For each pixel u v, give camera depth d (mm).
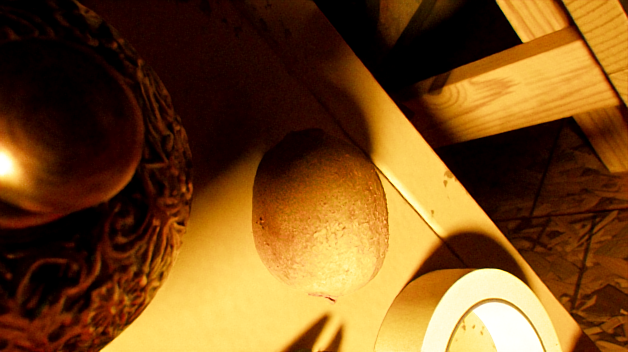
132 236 114
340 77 243
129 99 87
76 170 79
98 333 115
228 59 207
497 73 639
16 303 100
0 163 75
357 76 250
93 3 179
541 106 647
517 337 268
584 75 594
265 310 200
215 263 191
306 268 172
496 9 1311
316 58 236
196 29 201
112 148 83
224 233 195
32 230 101
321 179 170
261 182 182
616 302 602
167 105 131
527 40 636
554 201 761
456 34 1362
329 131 234
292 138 188
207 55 202
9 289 99
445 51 1335
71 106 79
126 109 86
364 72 253
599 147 702
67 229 106
